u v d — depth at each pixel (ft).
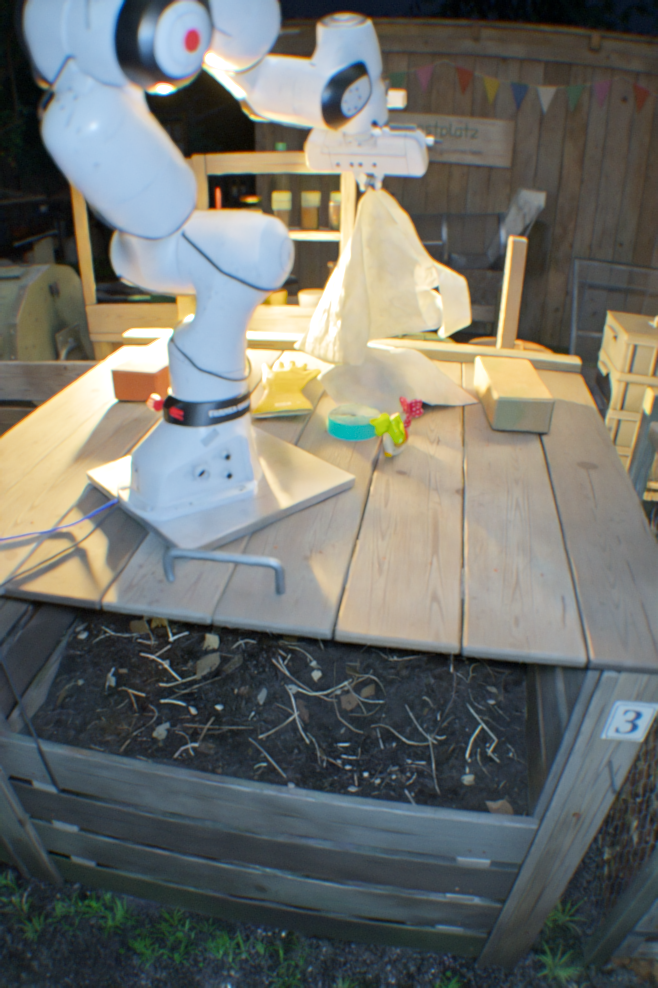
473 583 2.659
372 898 3.893
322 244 13.938
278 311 6.530
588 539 2.932
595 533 2.975
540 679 4.343
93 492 3.262
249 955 4.253
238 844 3.763
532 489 3.311
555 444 3.769
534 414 3.813
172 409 2.903
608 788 2.826
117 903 4.532
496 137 11.923
